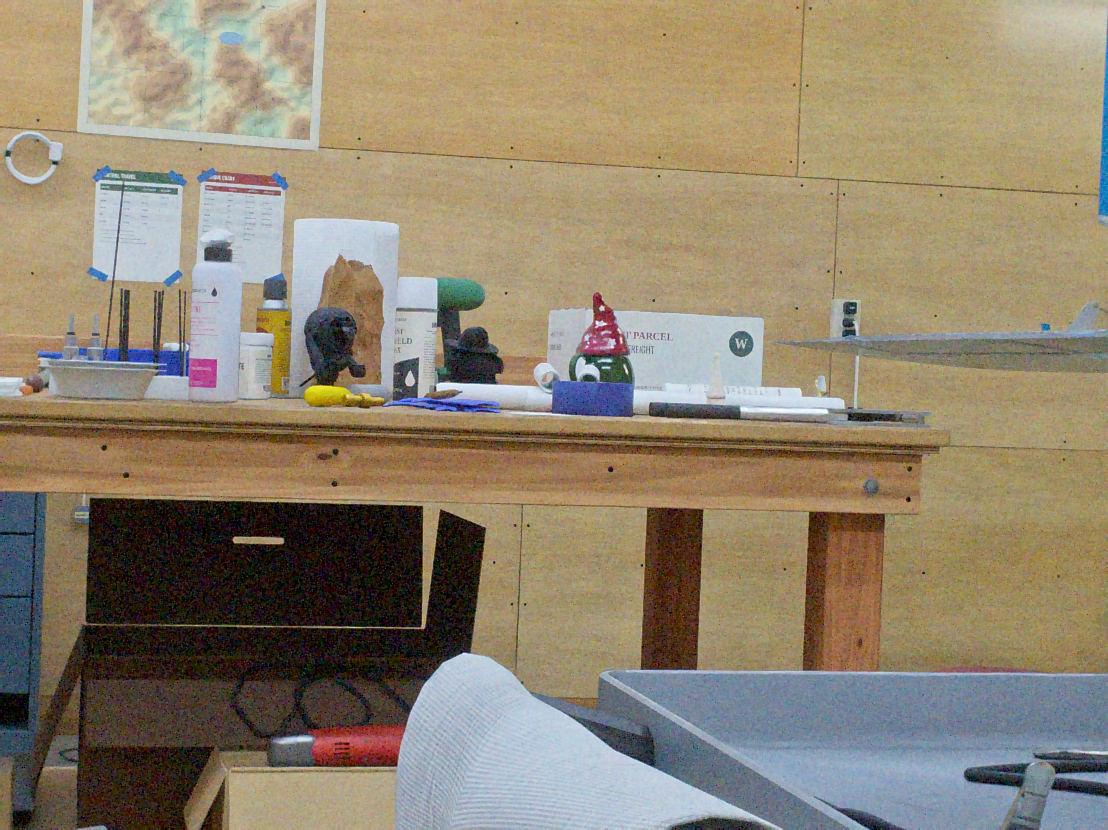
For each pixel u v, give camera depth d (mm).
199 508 3783
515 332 5665
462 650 3476
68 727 5431
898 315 5903
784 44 5814
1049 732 907
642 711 790
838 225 5858
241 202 5495
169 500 3774
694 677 872
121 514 3751
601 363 3411
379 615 3827
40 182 5358
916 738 892
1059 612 6032
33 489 2839
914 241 5908
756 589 5831
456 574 3607
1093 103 6017
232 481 2897
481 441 2972
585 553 5722
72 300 5409
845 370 5873
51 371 2882
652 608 4041
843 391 5873
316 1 5524
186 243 5468
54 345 3882
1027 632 6012
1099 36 6016
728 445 3033
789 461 3073
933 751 879
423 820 696
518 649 5687
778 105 5815
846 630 3139
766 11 5801
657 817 494
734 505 3056
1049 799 786
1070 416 6025
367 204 5569
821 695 884
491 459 2976
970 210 5943
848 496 3094
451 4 5608
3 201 5365
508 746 606
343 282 3443
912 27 5892
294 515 3819
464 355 3415
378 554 3843
